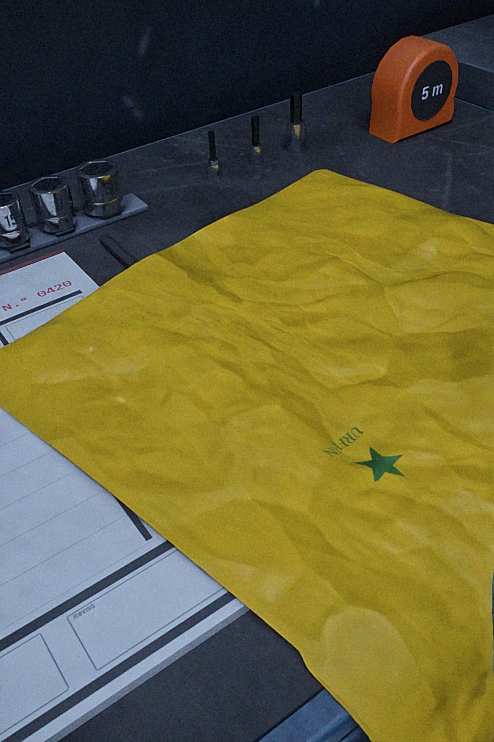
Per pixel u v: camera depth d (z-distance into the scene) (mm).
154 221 489
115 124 599
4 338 387
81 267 449
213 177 529
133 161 563
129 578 271
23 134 557
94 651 250
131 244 467
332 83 717
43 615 261
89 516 294
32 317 401
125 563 276
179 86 616
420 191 506
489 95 654
